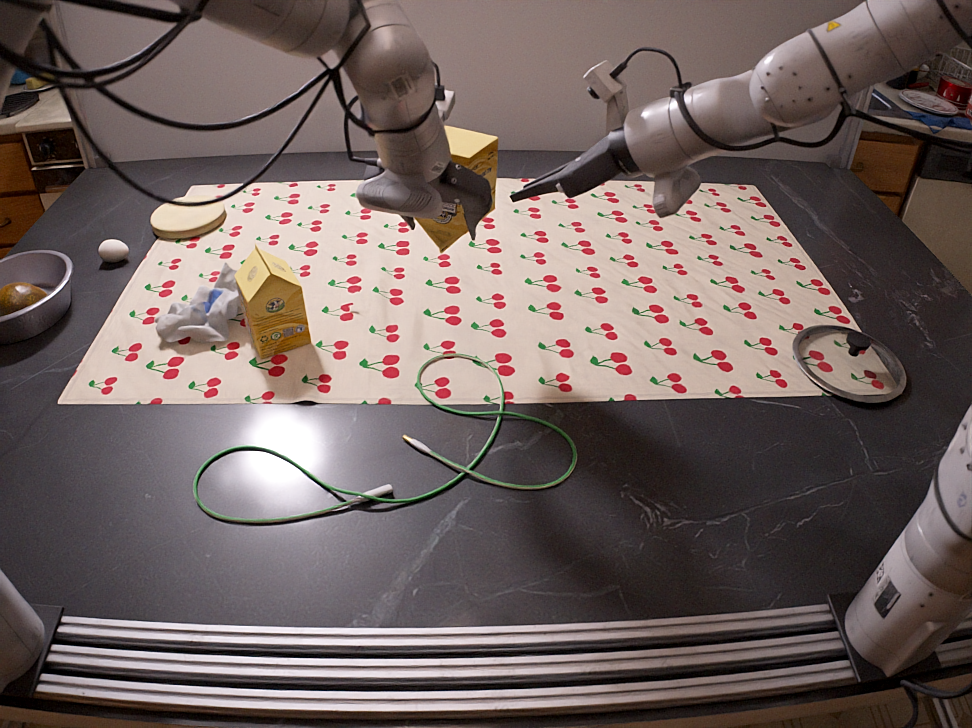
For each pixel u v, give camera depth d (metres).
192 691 0.596
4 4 0.300
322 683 0.624
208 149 1.555
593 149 0.720
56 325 1.057
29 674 0.586
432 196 0.683
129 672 0.617
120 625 0.643
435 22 1.393
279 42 0.471
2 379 0.953
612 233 1.294
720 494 0.816
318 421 0.903
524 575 0.730
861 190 1.505
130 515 0.774
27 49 2.045
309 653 0.651
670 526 0.780
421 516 0.788
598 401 0.940
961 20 0.439
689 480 0.833
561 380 0.971
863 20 0.489
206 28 1.371
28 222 1.825
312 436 0.882
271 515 0.784
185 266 1.190
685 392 0.955
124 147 1.536
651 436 0.890
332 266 1.191
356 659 0.631
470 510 0.796
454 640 0.649
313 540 0.759
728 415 0.922
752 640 0.666
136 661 0.618
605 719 0.607
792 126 0.612
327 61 1.437
